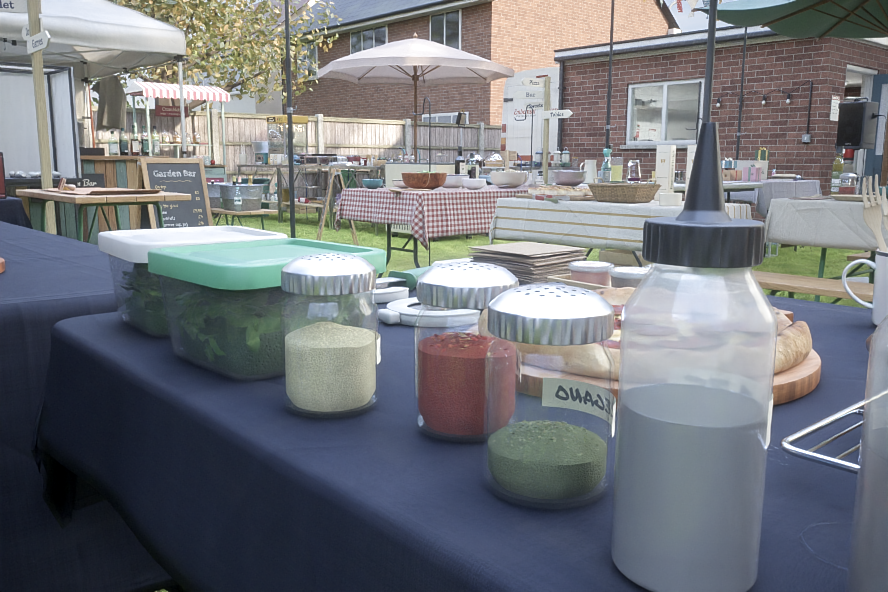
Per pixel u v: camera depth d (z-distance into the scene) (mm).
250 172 12918
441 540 354
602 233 3192
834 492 407
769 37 9219
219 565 508
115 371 661
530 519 375
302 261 513
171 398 574
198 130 12273
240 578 492
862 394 580
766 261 7061
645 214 3042
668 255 293
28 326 921
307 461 446
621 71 10889
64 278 1124
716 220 295
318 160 10502
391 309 830
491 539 355
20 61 9570
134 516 619
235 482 496
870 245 3009
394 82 11242
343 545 404
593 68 11244
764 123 9427
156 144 7817
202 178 6821
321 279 500
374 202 4530
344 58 9324
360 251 686
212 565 515
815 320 855
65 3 7381
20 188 7041
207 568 519
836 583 320
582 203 3277
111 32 7249
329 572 414
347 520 400
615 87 10993
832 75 8901
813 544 352
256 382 604
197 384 597
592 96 11311
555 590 313
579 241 3294
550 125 13768
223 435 507
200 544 527
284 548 451
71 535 961
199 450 536
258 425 506
